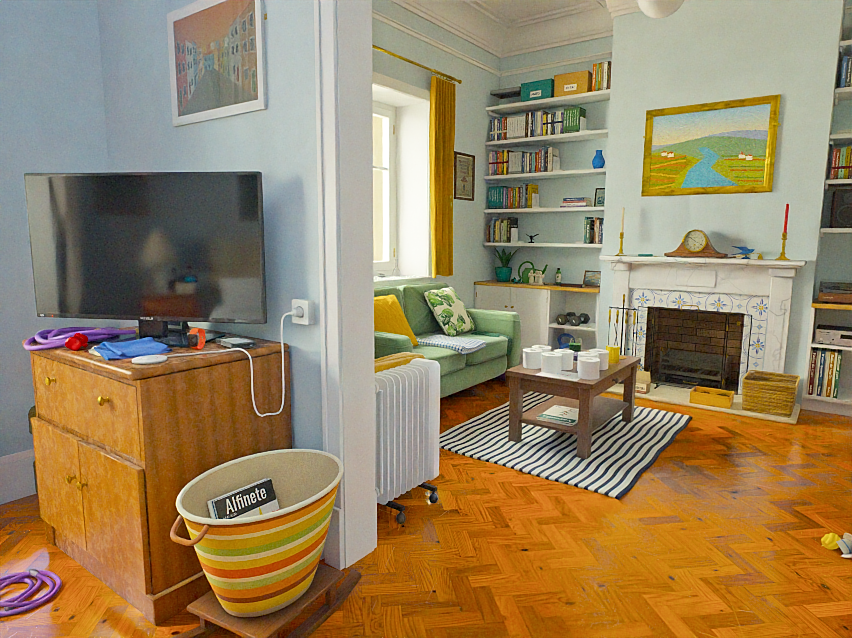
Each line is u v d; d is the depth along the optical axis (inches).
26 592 73.37
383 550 84.73
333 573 71.17
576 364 134.52
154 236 78.44
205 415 70.87
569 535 89.48
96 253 80.05
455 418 146.98
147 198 77.80
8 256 96.31
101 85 105.59
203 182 76.34
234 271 77.49
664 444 128.31
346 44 71.20
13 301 97.47
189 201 77.00
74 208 79.56
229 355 72.74
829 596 74.69
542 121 201.90
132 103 100.31
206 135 88.36
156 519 66.88
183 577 70.44
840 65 157.47
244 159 83.47
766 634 67.38
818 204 151.01
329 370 76.65
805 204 152.70
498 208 216.17
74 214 79.69
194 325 96.31
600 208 191.23
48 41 98.17
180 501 60.52
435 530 90.65
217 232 77.05
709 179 165.56
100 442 72.09
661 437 132.83
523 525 92.48
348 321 75.96
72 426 76.31
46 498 82.83
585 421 118.84
